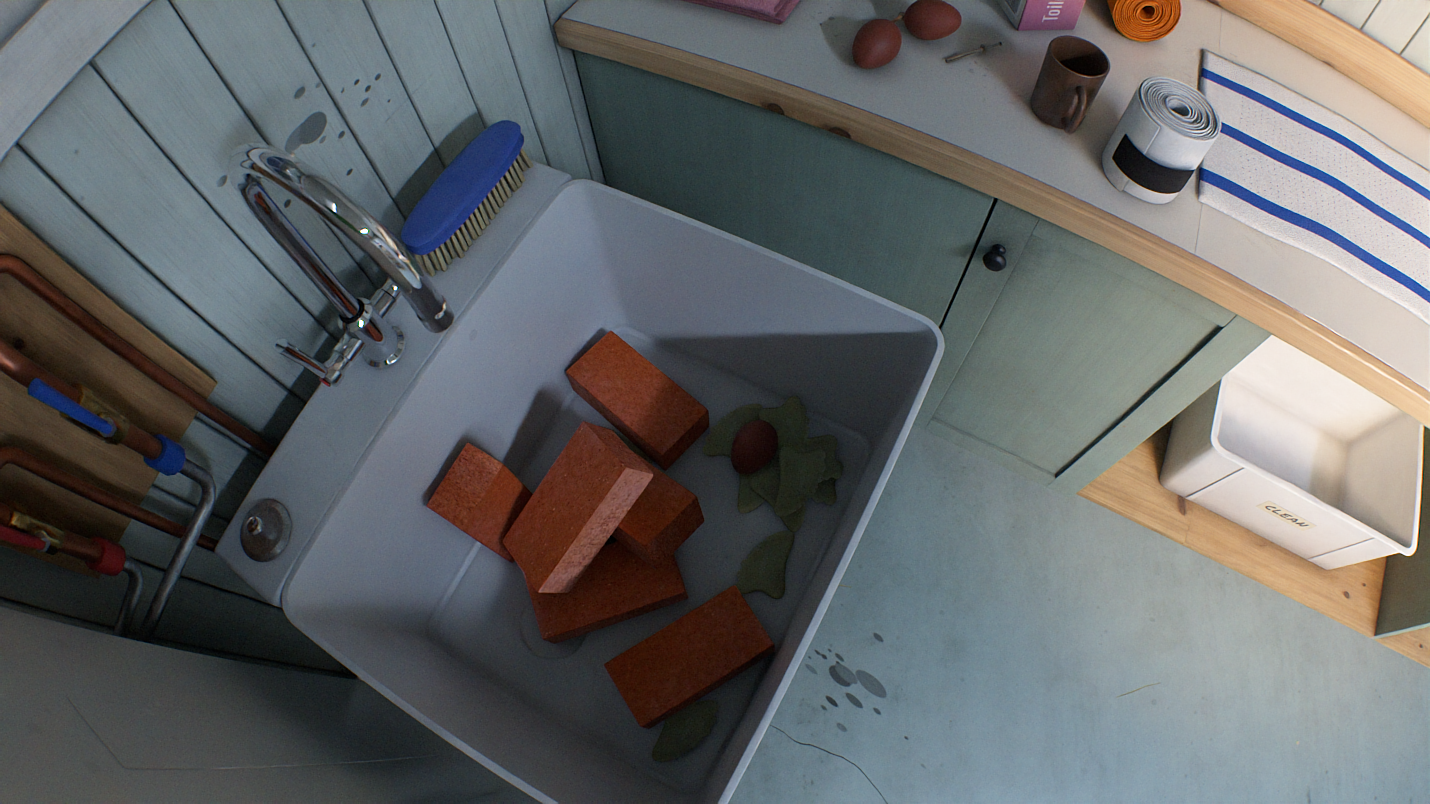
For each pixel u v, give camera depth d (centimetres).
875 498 67.9
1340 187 82.6
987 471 160.9
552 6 92.2
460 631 92.5
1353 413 142.3
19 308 40.7
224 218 60.3
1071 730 137.2
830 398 99.2
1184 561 151.1
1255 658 141.0
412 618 88.2
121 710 39.3
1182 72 91.1
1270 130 86.5
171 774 37.2
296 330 76.3
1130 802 130.0
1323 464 148.2
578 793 62.7
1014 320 109.2
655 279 95.0
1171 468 142.2
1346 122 88.5
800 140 97.1
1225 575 149.3
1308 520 125.4
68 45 35.9
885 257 110.8
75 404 42.7
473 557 96.6
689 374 107.8
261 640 88.9
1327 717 133.7
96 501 51.4
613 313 107.4
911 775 134.8
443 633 92.3
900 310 76.1
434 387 76.1
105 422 46.6
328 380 66.9
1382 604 132.6
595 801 62.9
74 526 52.3
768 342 94.7
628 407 99.0
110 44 40.5
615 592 89.3
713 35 91.7
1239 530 142.8
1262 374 150.9
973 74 88.8
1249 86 90.1
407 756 75.5
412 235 73.1
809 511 99.3
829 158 97.5
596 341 107.6
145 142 48.1
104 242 48.1
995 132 84.4
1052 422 128.3
